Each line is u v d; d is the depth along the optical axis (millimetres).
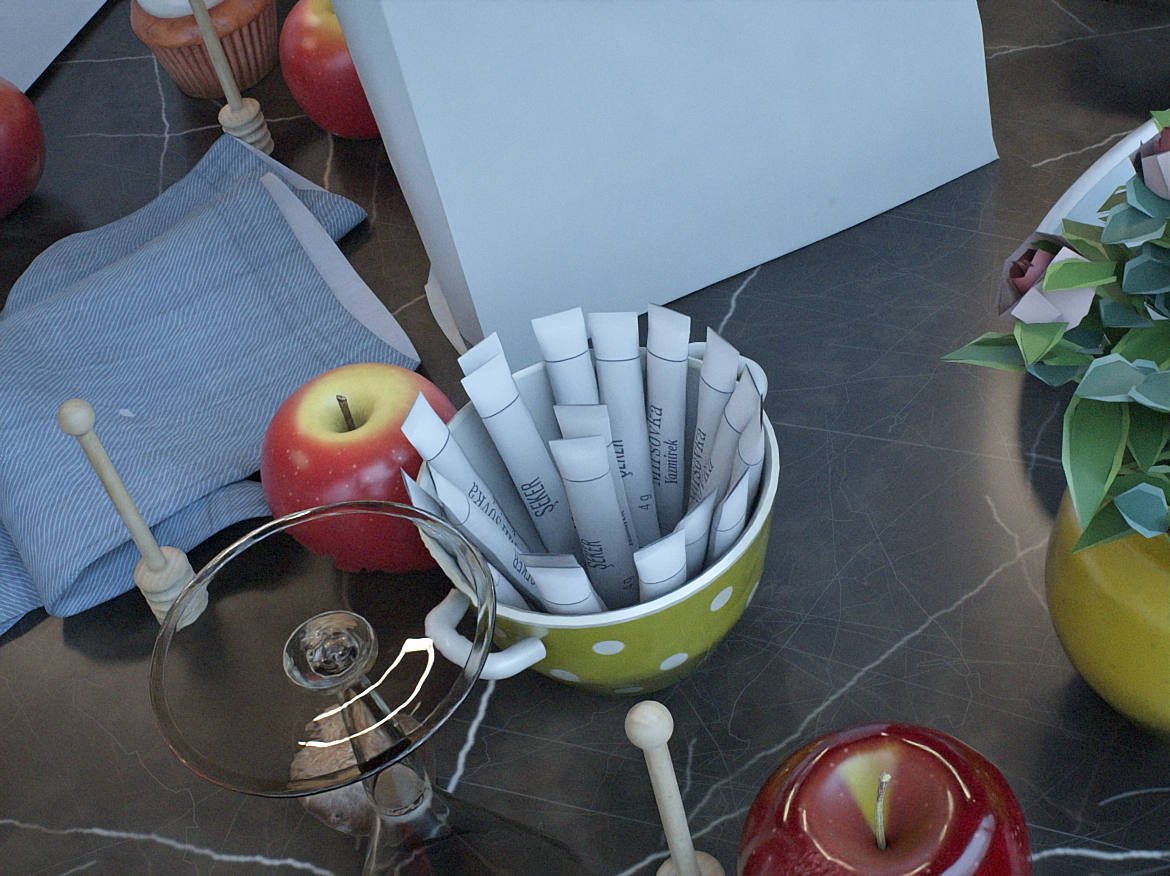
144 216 812
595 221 664
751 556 528
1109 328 464
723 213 688
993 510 606
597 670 536
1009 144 740
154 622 640
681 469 591
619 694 568
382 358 711
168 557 625
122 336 723
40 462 650
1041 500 605
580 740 572
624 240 676
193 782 587
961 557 595
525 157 631
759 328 690
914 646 573
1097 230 459
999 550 594
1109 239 430
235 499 649
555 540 592
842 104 677
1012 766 535
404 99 600
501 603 520
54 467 650
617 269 685
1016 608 576
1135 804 518
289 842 564
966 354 456
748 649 585
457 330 716
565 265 672
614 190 658
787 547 612
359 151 820
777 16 637
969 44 688
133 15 854
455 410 620
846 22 653
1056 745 537
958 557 595
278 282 748
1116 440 435
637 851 539
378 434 592
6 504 648
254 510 643
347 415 604
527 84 611
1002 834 443
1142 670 481
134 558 653
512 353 689
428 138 611
